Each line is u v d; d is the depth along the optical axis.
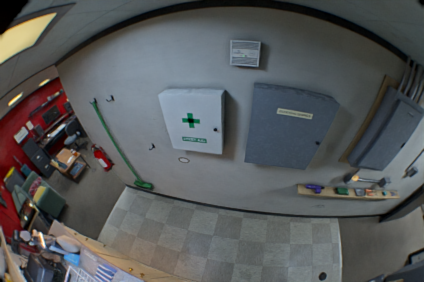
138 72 0.664
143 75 0.678
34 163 1.697
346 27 0.300
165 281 0.782
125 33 0.474
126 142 1.170
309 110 0.581
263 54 0.523
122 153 1.323
